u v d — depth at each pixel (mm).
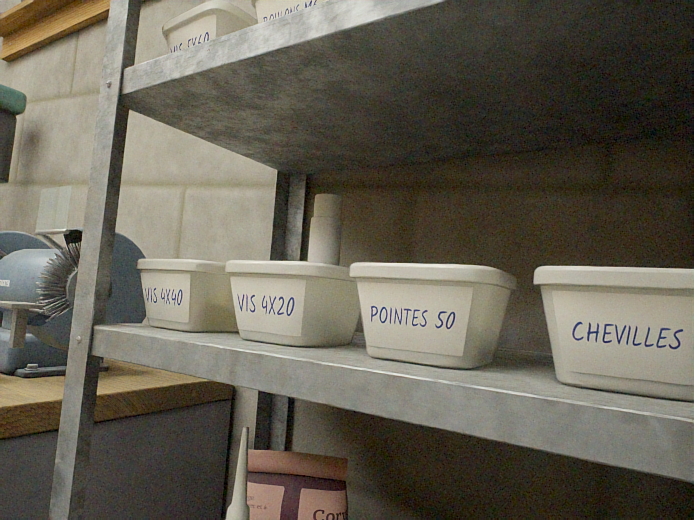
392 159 685
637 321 282
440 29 357
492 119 518
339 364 337
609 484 538
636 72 399
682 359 273
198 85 485
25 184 1371
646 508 516
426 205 694
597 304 291
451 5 328
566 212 592
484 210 647
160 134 1052
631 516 523
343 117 542
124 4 532
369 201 746
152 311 531
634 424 240
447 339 347
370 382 322
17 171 1405
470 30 356
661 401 273
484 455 611
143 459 693
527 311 603
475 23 347
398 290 364
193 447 769
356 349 450
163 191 1024
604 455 246
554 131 539
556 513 561
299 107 522
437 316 349
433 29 358
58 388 648
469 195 661
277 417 778
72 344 511
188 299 495
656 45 358
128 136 1116
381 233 728
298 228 799
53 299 685
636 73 401
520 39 363
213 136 640
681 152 535
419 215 698
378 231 731
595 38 355
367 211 746
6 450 545
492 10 331
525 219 617
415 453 660
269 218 852
